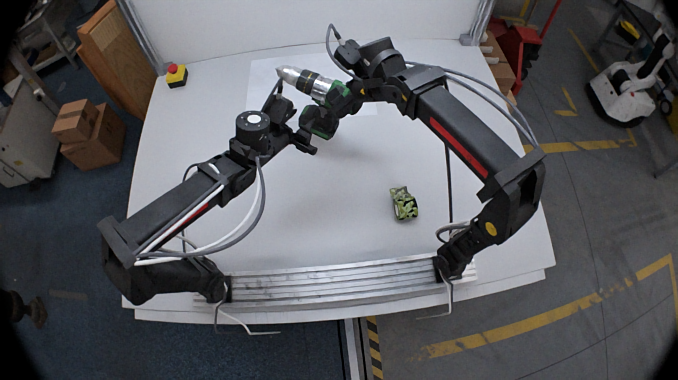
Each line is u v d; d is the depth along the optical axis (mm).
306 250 840
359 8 1021
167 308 761
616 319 1497
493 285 798
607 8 3110
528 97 2218
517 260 822
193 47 1061
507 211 389
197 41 1039
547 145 2039
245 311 770
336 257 833
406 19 1079
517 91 2077
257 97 1044
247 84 1070
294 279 778
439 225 867
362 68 602
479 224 469
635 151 2051
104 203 1842
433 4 1015
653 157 2034
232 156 581
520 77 2021
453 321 1583
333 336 1560
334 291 767
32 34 1749
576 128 2115
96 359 1393
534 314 1572
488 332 1547
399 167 938
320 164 941
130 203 886
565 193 1886
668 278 1563
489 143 419
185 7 889
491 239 457
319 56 1121
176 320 751
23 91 1425
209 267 658
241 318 765
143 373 1403
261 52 1136
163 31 954
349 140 974
